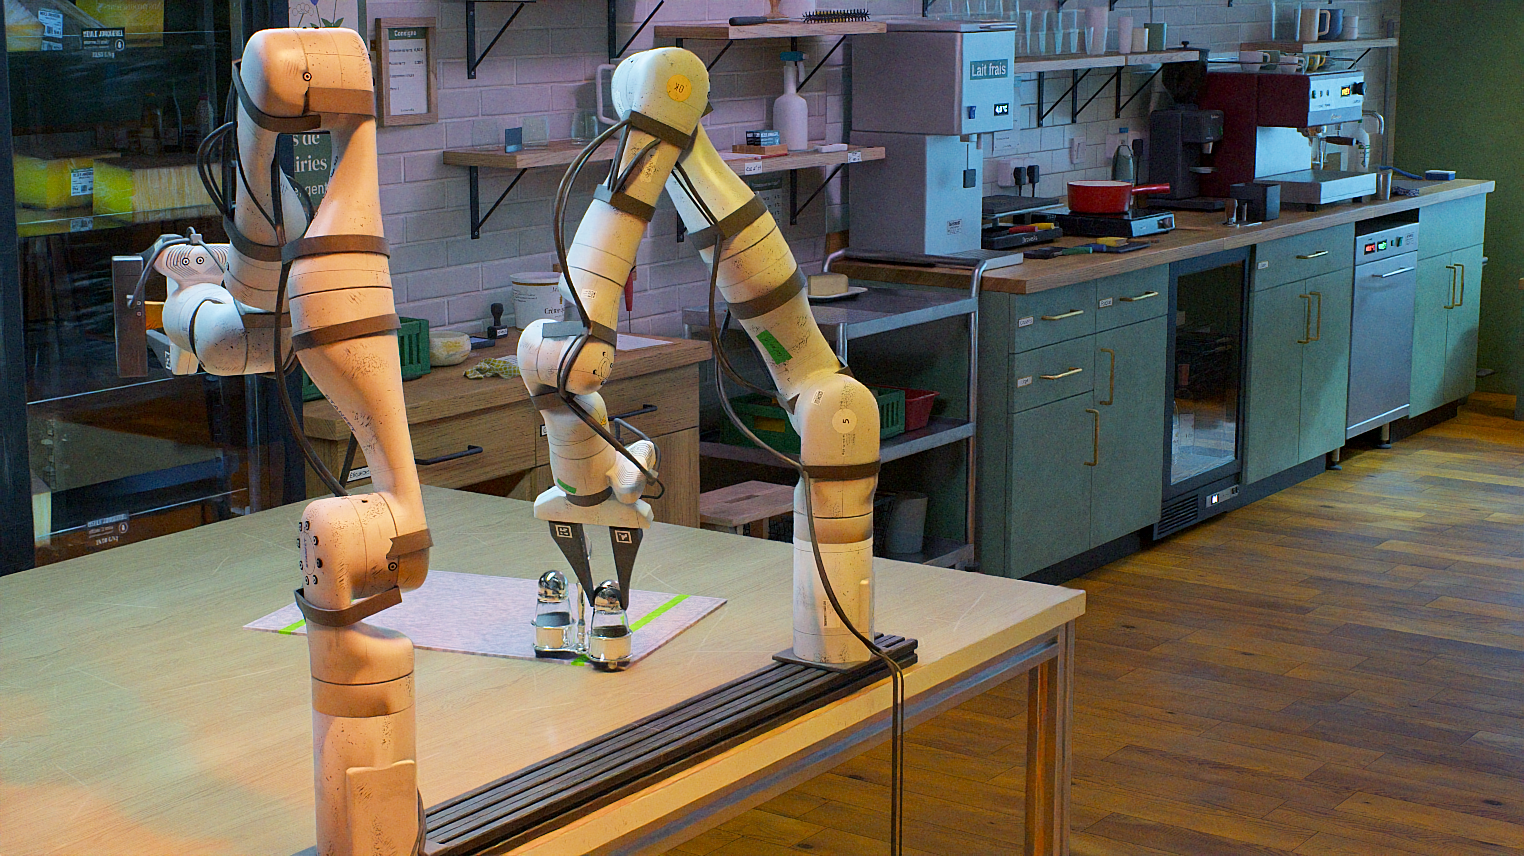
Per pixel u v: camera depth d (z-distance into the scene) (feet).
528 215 18.447
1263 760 17.472
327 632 6.924
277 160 7.178
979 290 20.917
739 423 9.072
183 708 8.975
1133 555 23.525
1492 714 18.544
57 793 8.055
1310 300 25.634
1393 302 27.903
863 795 16.735
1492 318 32.330
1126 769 17.277
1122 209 23.923
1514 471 27.423
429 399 15.310
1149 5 26.448
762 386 21.234
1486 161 32.054
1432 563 23.214
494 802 7.692
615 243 8.591
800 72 20.511
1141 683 19.341
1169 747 17.762
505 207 18.223
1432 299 28.982
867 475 9.040
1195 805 16.538
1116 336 22.327
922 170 21.216
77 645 9.803
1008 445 20.983
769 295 8.870
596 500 8.994
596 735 8.662
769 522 19.807
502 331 17.791
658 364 17.157
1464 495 26.184
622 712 8.928
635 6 19.219
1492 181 29.975
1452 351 29.752
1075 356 21.713
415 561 6.969
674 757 8.226
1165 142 26.304
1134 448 22.887
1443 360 29.526
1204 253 23.440
